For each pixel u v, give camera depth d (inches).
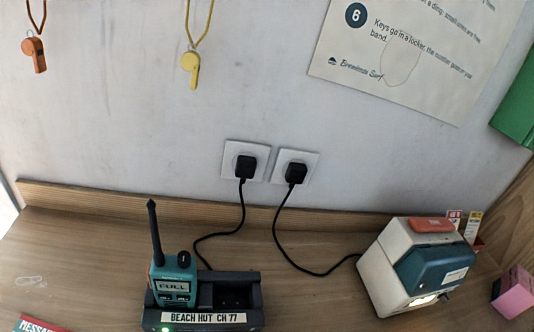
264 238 20.13
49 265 12.17
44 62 8.51
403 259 14.56
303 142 16.43
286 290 16.40
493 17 11.49
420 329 15.45
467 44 12.77
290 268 18.16
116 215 17.16
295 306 15.47
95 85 11.45
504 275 20.09
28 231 13.30
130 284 13.44
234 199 18.85
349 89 14.34
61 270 12.29
